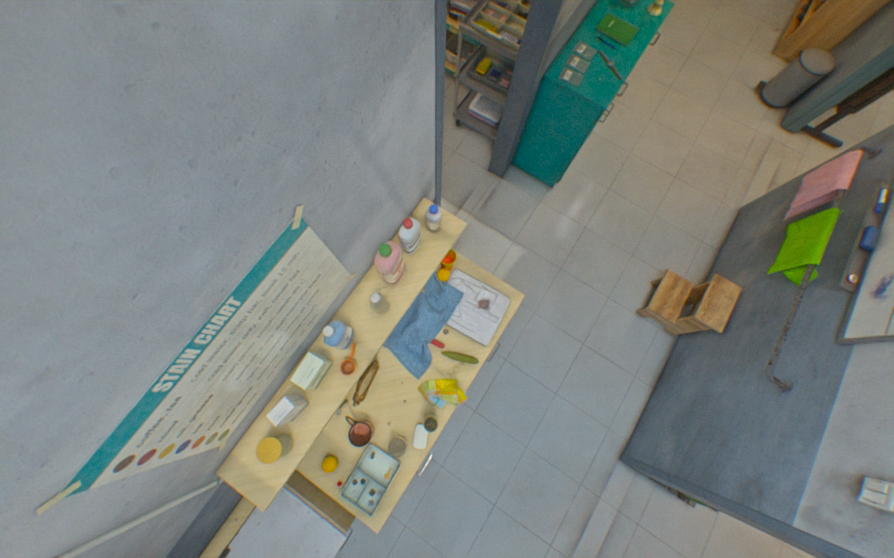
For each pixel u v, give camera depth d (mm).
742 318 1958
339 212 838
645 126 2879
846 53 2613
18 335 381
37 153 311
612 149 2816
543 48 1647
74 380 472
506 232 2614
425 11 686
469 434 2244
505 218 2644
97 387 511
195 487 1010
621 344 2409
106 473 632
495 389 2319
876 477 1044
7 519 504
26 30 266
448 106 2901
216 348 710
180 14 345
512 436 2245
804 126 2854
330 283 1021
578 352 2390
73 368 460
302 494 1516
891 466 1028
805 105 2710
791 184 2276
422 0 659
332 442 1486
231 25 391
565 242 2600
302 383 1050
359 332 1192
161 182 423
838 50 2747
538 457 2215
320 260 886
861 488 1060
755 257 2171
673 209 2684
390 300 1222
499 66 2388
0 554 529
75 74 304
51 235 355
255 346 845
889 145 1735
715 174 2770
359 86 641
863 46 2461
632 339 2419
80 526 657
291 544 1443
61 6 275
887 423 1095
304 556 1433
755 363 1694
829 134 2885
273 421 1002
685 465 1715
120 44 318
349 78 606
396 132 860
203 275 569
